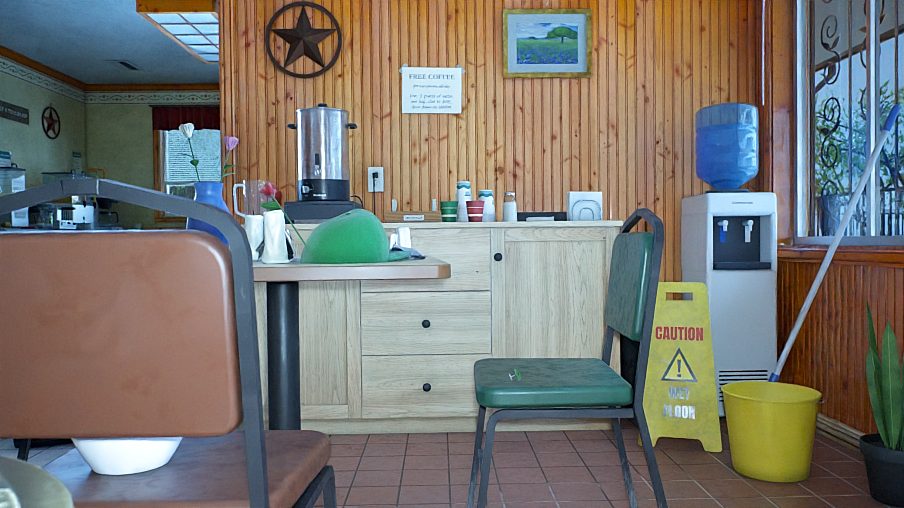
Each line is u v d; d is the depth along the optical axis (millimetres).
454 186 3328
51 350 816
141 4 4644
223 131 3285
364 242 1448
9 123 5938
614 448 2621
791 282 3029
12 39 5597
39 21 5157
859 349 2543
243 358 815
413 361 2828
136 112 7229
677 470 2364
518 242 2838
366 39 3306
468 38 3318
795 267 2993
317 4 3285
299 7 3296
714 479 2274
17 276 804
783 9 3171
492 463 2461
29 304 809
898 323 2325
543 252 2841
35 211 5742
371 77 3310
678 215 3357
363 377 2824
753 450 2261
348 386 2823
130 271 802
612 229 2839
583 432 2844
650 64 3341
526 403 1523
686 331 2691
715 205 2997
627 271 1672
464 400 2836
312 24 3301
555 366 1778
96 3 4787
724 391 2342
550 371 1711
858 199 2499
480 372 1709
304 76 3289
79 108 7102
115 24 5247
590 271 2847
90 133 7221
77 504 874
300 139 2997
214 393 822
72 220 6285
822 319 2786
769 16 3183
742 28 3349
